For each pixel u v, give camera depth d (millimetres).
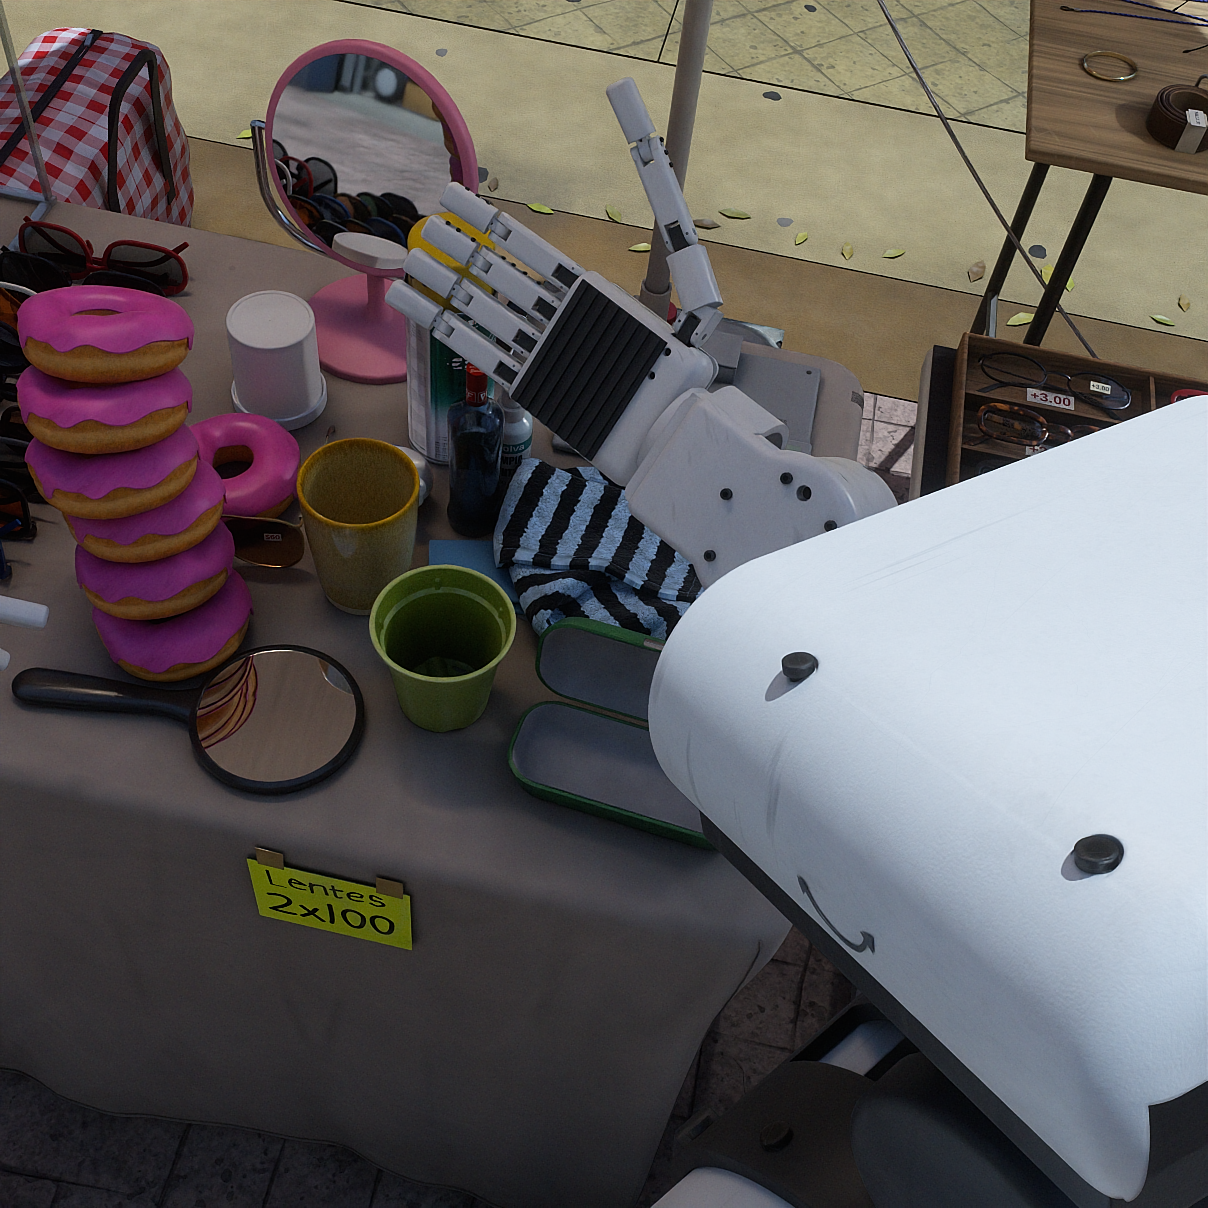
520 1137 1271
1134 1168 138
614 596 1003
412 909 949
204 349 1166
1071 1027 136
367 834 913
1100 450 225
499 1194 1423
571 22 2905
